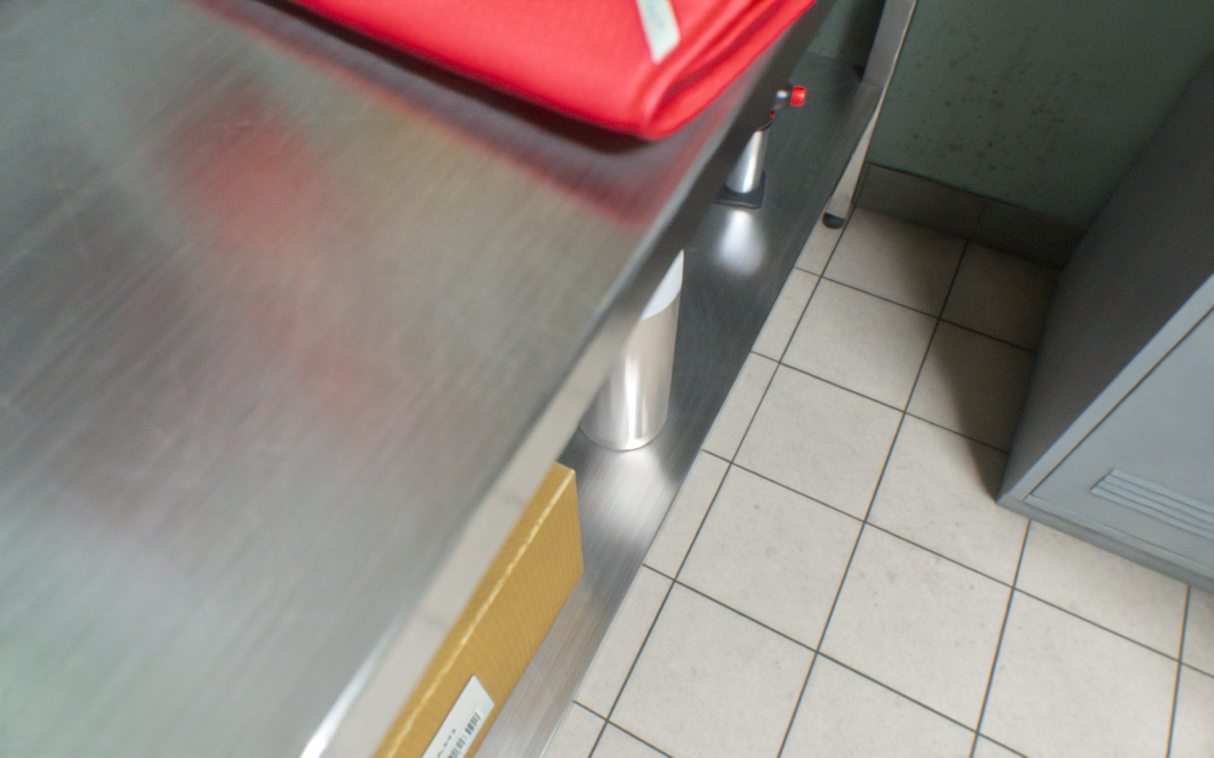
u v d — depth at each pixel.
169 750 0.193
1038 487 1.038
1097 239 1.178
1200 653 1.005
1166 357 0.797
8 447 0.243
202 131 0.323
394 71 0.340
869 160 1.384
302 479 0.233
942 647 1.022
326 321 0.265
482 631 0.563
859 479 1.158
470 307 0.266
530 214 0.289
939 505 1.130
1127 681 0.990
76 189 0.307
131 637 0.209
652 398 0.791
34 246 0.291
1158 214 0.937
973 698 0.987
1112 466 0.944
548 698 0.725
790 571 1.086
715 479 1.168
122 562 0.221
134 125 0.327
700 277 0.995
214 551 0.221
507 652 0.642
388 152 0.311
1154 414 0.856
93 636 0.209
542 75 0.290
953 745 0.959
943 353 1.274
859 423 1.210
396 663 0.213
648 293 0.301
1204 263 0.737
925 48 1.192
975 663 1.010
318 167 0.308
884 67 1.159
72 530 0.227
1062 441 0.954
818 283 1.368
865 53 1.243
